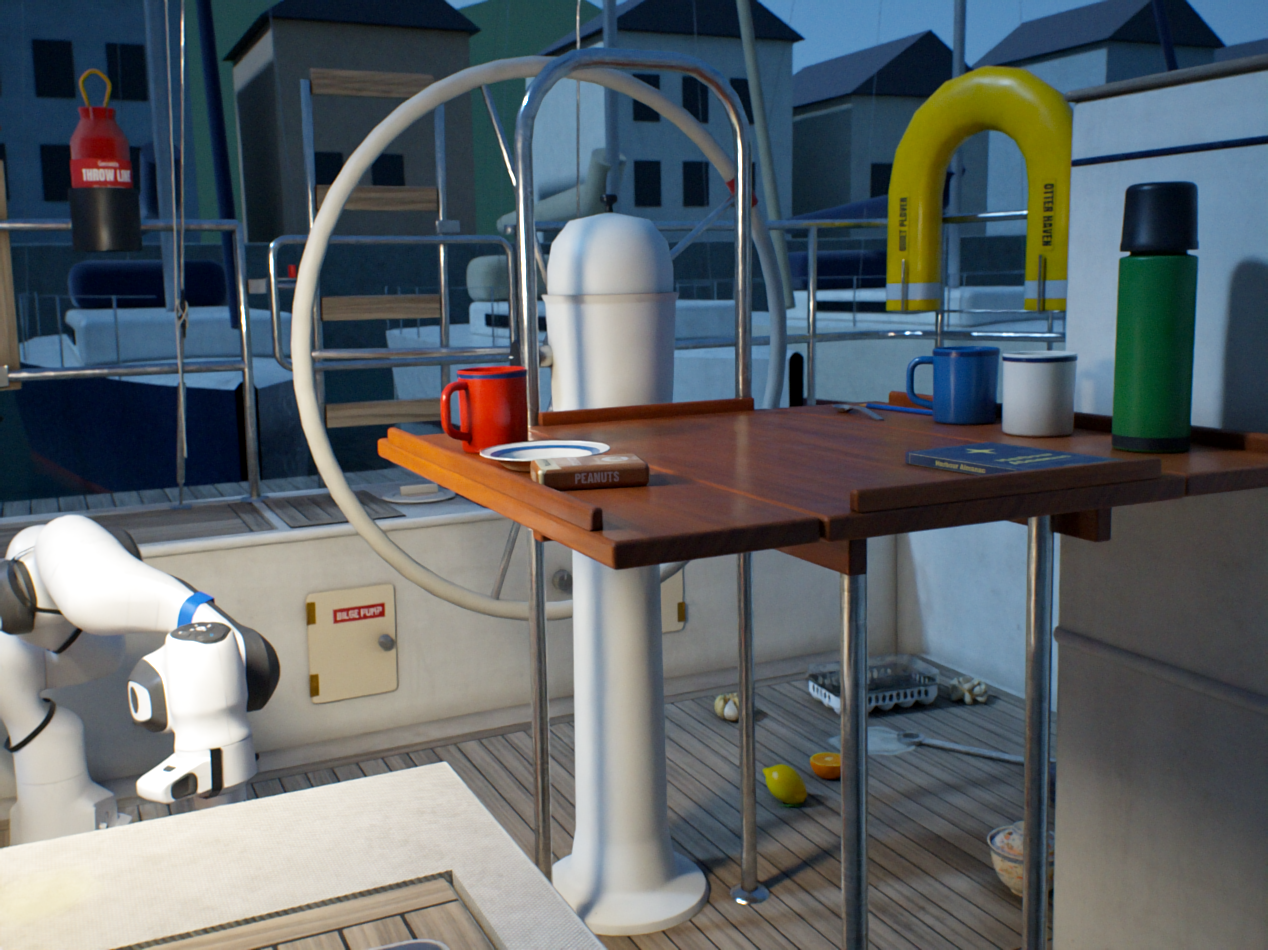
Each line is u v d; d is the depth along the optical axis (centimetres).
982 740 256.9
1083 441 142.5
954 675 297.4
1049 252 309.3
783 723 267.8
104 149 258.3
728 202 213.7
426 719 273.7
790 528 101.1
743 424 165.5
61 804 208.6
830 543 110.8
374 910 101.9
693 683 294.4
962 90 323.1
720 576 301.9
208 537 252.0
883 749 252.9
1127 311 132.3
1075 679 163.8
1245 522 139.1
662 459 135.7
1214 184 139.6
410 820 118.3
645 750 188.5
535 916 100.2
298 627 259.6
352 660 264.3
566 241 178.7
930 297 338.9
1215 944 146.9
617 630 185.1
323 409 307.3
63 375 273.2
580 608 187.6
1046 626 123.8
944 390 160.0
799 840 213.3
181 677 146.5
